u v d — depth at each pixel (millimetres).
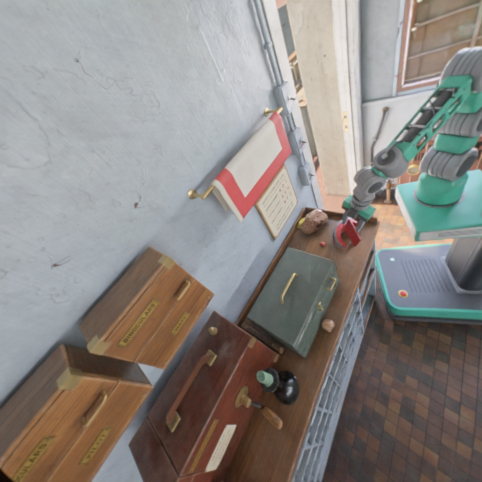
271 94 839
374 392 1320
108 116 454
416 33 2833
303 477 818
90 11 408
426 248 1486
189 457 521
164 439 565
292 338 673
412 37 2875
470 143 718
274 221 1008
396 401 1263
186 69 563
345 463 1199
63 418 391
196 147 630
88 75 419
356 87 1489
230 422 633
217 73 636
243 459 673
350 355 1206
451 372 1253
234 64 677
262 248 994
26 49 359
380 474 1133
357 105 1574
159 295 489
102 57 430
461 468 1049
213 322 725
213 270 780
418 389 1260
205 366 640
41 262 418
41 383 401
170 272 500
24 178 381
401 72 1409
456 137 717
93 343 410
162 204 584
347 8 1226
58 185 415
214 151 683
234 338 659
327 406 1005
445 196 838
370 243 951
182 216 639
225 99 676
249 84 741
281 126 800
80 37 403
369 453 1187
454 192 821
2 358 406
